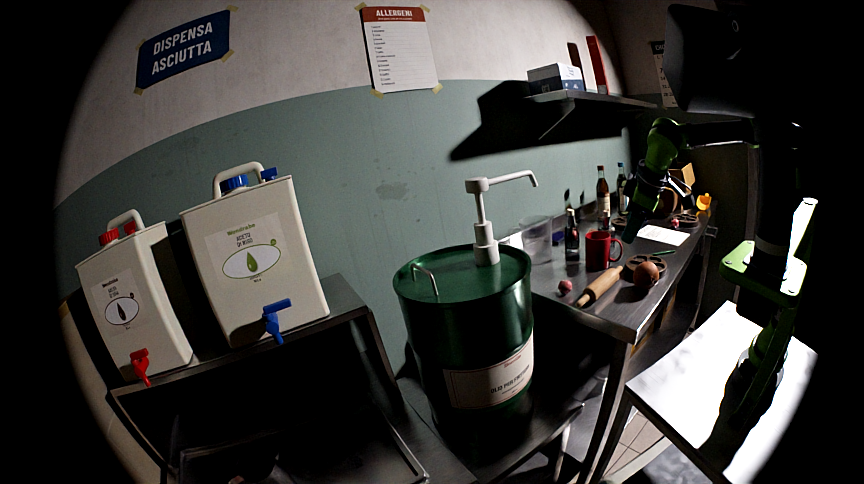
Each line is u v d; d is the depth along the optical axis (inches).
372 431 21.31
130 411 11.53
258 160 25.16
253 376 27.25
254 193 17.56
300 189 28.03
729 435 10.40
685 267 28.45
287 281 19.70
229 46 20.46
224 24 19.11
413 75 31.95
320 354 31.55
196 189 21.97
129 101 14.87
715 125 12.33
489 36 36.63
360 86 29.24
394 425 22.19
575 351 54.60
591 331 59.11
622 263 32.26
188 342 17.09
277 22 22.54
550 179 47.07
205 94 20.47
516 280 21.80
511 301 20.71
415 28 30.75
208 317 24.02
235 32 20.31
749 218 39.71
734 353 17.48
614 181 59.56
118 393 10.47
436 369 22.48
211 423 20.73
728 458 8.60
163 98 17.64
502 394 22.55
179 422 19.46
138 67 14.31
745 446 8.22
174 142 19.62
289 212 19.13
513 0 37.81
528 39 40.53
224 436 19.36
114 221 13.83
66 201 10.49
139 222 15.70
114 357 10.99
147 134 17.43
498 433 24.02
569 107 36.90
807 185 7.48
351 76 28.47
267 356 28.09
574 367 50.36
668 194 41.93
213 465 15.09
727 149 41.19
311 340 30.79
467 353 20.87
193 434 18.40
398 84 31.25
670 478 20.39
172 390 21.10
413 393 33.83
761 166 3.27
